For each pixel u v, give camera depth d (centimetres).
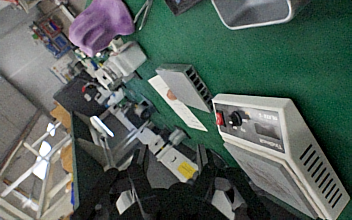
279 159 28.1
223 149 67.6
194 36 32.8
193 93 43.3
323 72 20.7
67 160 135.2
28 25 951.0
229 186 20.0
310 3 17.0
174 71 42.9
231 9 20.1
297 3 14.4
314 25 18.0
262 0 19.4
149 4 34.5
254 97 30.6
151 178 122.2
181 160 104.4
